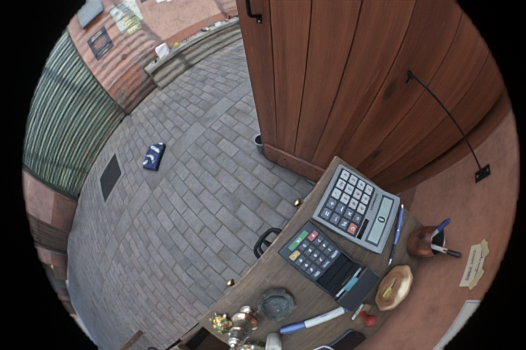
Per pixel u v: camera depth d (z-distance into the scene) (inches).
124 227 39.82
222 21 72.55
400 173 20.35
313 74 15.52
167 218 41.39
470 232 3.73
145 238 38.60
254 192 43.69
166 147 51.95
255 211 41.69
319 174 35.79
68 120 25.73
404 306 6.08
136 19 29.44
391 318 6.17
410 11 3.49
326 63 13.38
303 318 7.95
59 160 25.15
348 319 7.37
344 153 25.27
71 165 36.28
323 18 8.94
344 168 11.87
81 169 45.40
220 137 51.51
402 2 3.26
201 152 49.78
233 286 9.77
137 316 24.10
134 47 41.73
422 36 4.63
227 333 7.00
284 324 7.81
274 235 38.83
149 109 63.33
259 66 18.03
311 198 11.72
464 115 5.99
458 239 4.93
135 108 66.25
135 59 47.45
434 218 9.94
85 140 43.20
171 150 51.31
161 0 31.02
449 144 9.92
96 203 43.78
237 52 76.59
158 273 33.98
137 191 45.47
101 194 45.63
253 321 6.76
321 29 10.11
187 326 26.46
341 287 7.55
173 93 65.45
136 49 43.68
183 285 33.02
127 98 57.69
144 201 43.83
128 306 25.43
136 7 23.01
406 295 6.59
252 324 6.56
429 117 10.20
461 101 5.48
